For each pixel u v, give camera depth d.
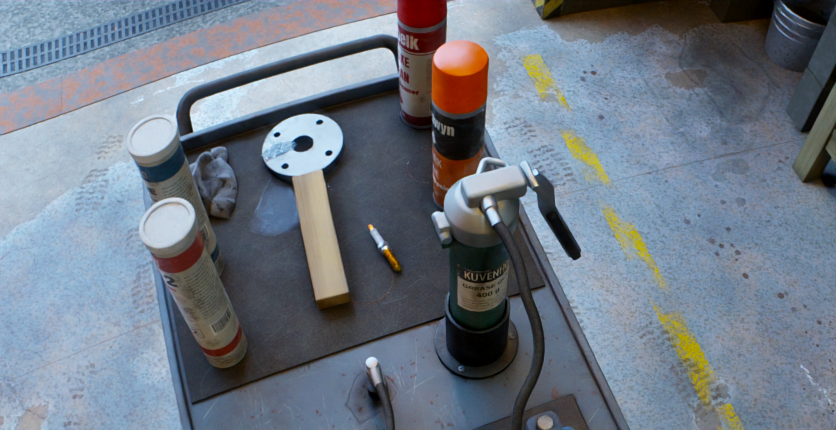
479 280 0.779
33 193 1.730
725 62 2.412
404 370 0.917
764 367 1.975
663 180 2.151
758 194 2.204
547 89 2.207
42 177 1.754
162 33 2.037
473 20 2.273
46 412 1.527
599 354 1.893
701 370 1.933
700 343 1.964
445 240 0.715
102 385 1.588
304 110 1.033
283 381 0.879
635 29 2.393
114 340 1.636
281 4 2.168
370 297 0.942
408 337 0.935
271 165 0.973
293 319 0.909
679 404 1.884
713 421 1.885
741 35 2.489
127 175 1.815
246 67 2.035
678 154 2.202
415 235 0.990
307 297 0.924
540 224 2.008
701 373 1.930
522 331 0.970
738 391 1.932
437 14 0.892
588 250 2.006
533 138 2.120
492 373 0.933
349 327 0.921
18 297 1.611
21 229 1.682
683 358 1.936
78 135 1.830
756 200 2.193
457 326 0.860
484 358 0.917
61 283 1.655
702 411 1.890
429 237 0.993
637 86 2.284
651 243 2.055
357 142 1.031
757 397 1.936
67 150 1.804
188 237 0.660
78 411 1.549
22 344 1.570
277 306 0.911
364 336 0.920
